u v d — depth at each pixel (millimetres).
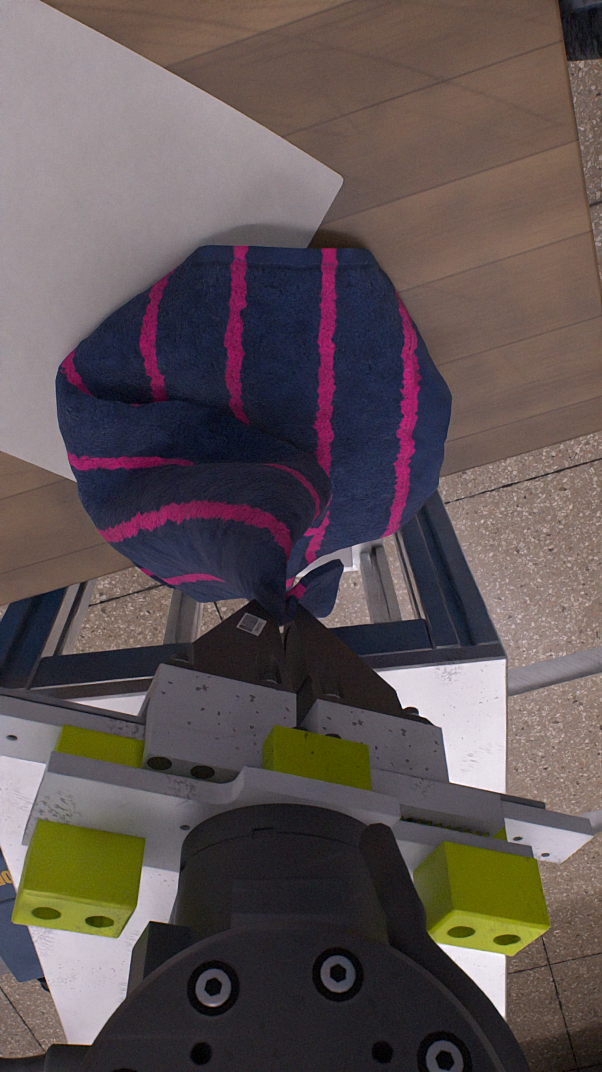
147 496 438
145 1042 122
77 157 422
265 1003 126
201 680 259
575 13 688
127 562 521
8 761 539
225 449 459
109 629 1601
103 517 470
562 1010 2100
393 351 442
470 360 472
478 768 550
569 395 482
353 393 443
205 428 461
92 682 538
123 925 237
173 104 413
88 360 448
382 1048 126
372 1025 125
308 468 425
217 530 374
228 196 432
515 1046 133
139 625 1598
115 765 230
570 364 474
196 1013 125
